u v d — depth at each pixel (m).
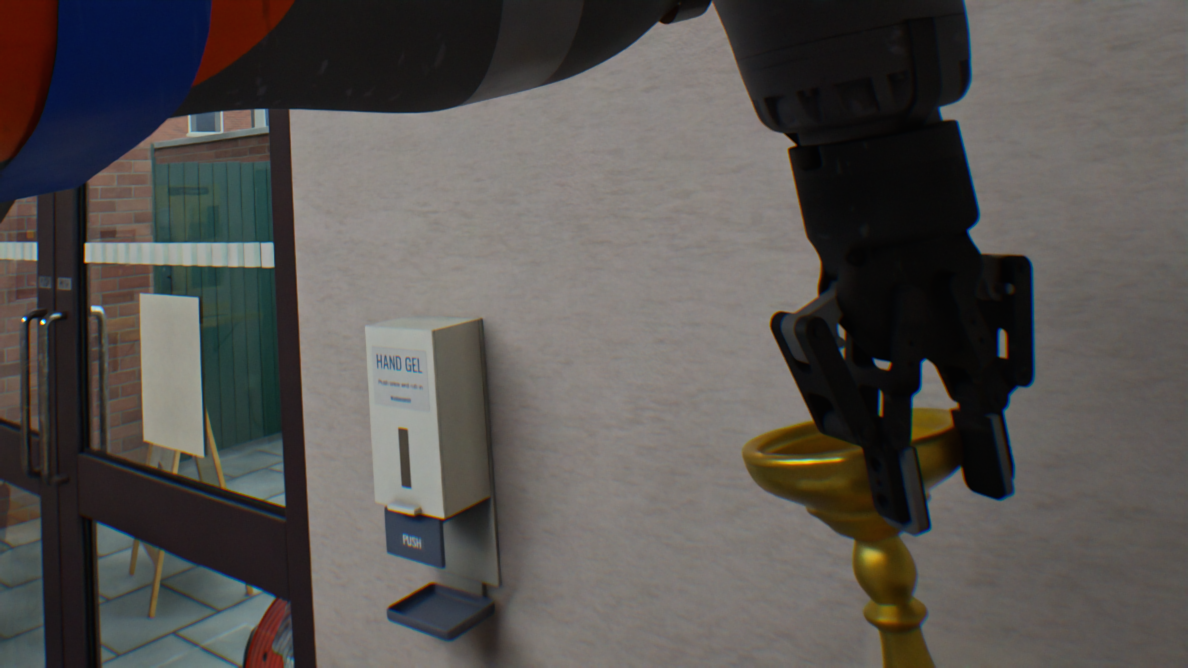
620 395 0.978
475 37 0.282
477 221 1.140
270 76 0.240
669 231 0.964
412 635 1.130
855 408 0.353
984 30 0.778
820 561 0.814
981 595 0.719
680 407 0.930
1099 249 0.698
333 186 1.324
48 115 0.200
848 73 0.360
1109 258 0.693
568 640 0.980
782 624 0.828
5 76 0.188
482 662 1.053
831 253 0.377
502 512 1.062
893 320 0.364
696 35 0.969
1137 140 0.689
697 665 0.878
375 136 1.278
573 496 1.001
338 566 1.232
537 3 0.287
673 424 0.933
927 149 0.359
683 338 0.938
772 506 0.852
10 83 0.190
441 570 1.103
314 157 1.359
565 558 0.997
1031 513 0.704
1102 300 0.692
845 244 0.370
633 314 0.980
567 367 1.028
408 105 0.300
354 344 1.260
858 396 0.354
